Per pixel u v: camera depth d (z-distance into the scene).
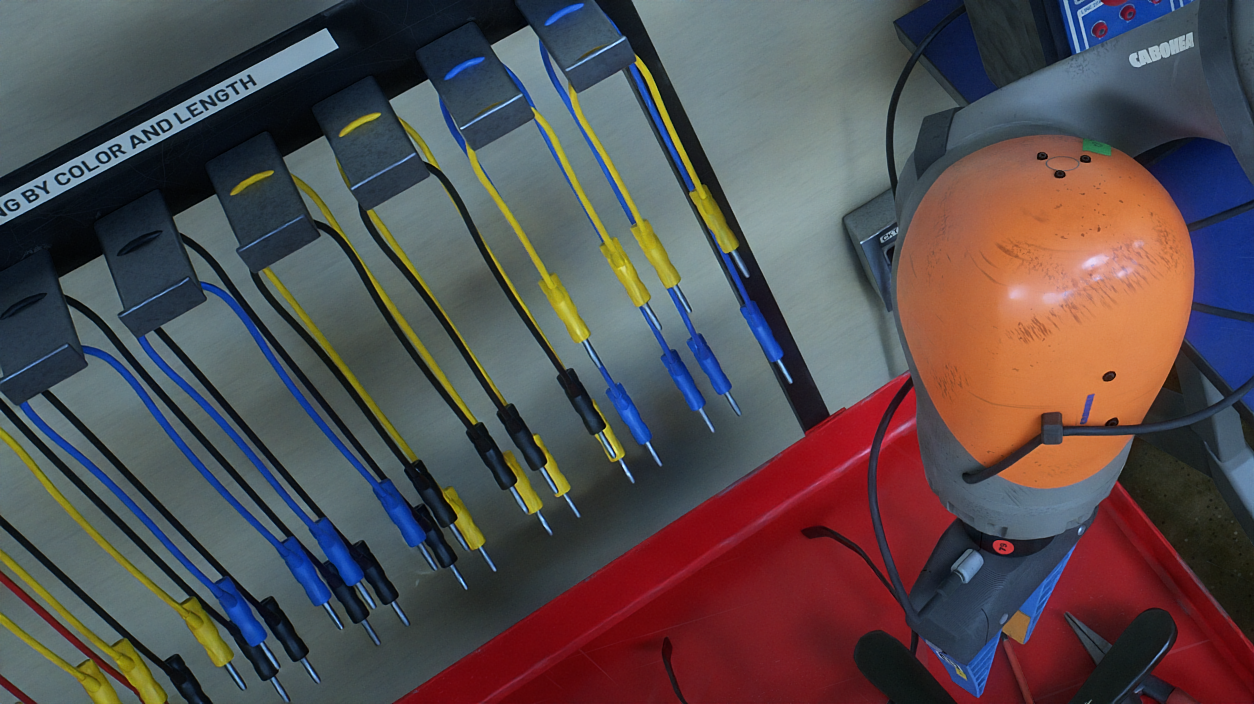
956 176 0.826
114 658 1.002
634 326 1.848
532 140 1.659
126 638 1.018
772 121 1.810
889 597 1.295
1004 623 0.947
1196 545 2.188
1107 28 1.475
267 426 1.657
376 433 1.732
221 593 1.021
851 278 1.993
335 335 1.647
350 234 1.601
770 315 1.254
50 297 0.901
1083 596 1.275
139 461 1.599
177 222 1.500
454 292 1.698
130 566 0.971
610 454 1.110
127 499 0.949
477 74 0.966
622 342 1.851
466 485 1.831
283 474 1.040
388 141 0.942
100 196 0.929
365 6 0.957
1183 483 2.247
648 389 1.906
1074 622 1.253
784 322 1.266
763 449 2.057
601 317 1.817
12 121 1.379
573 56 0.965
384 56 0.979
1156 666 1.233
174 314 0.886
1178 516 2.218
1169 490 2.243
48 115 1.393
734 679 1.269
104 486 1.592
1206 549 2.183
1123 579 1.279
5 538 1.563
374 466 1.075
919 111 1.919
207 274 1.541
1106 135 0.903
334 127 0.954
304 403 0.980
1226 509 2.215
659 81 1.096
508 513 1.885
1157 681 1.214
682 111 1.118
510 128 0.941
